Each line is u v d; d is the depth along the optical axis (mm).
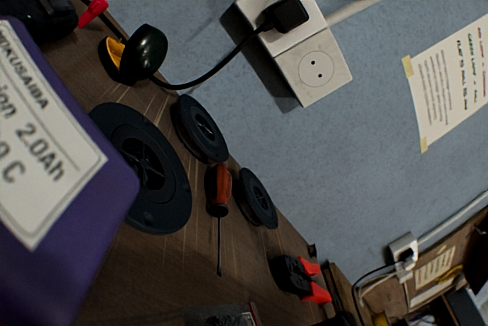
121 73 208
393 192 549
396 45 347
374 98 402
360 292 844
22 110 51
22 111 51
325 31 298
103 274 109
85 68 180
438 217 659
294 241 485
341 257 685
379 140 455
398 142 463
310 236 600
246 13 278
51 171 53
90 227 57
